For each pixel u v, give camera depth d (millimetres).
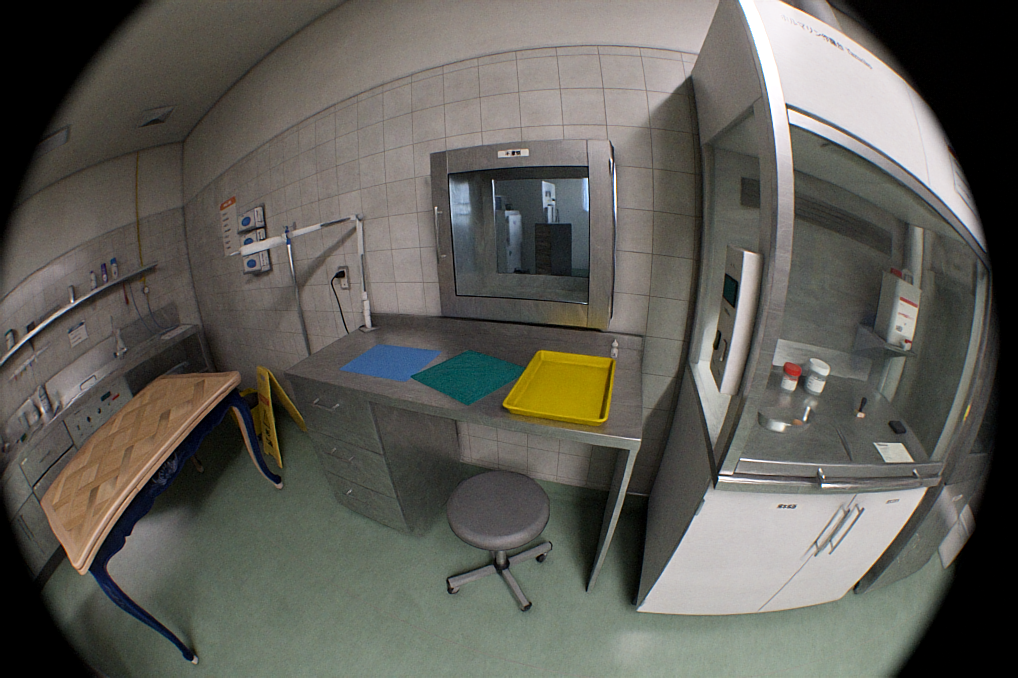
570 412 856
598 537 1404
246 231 1618
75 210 739
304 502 1619
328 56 1030
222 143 1501
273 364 2162
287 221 1558
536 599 1145
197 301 2419
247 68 1116
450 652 933
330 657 843
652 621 960
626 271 1103
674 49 643
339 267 1545
